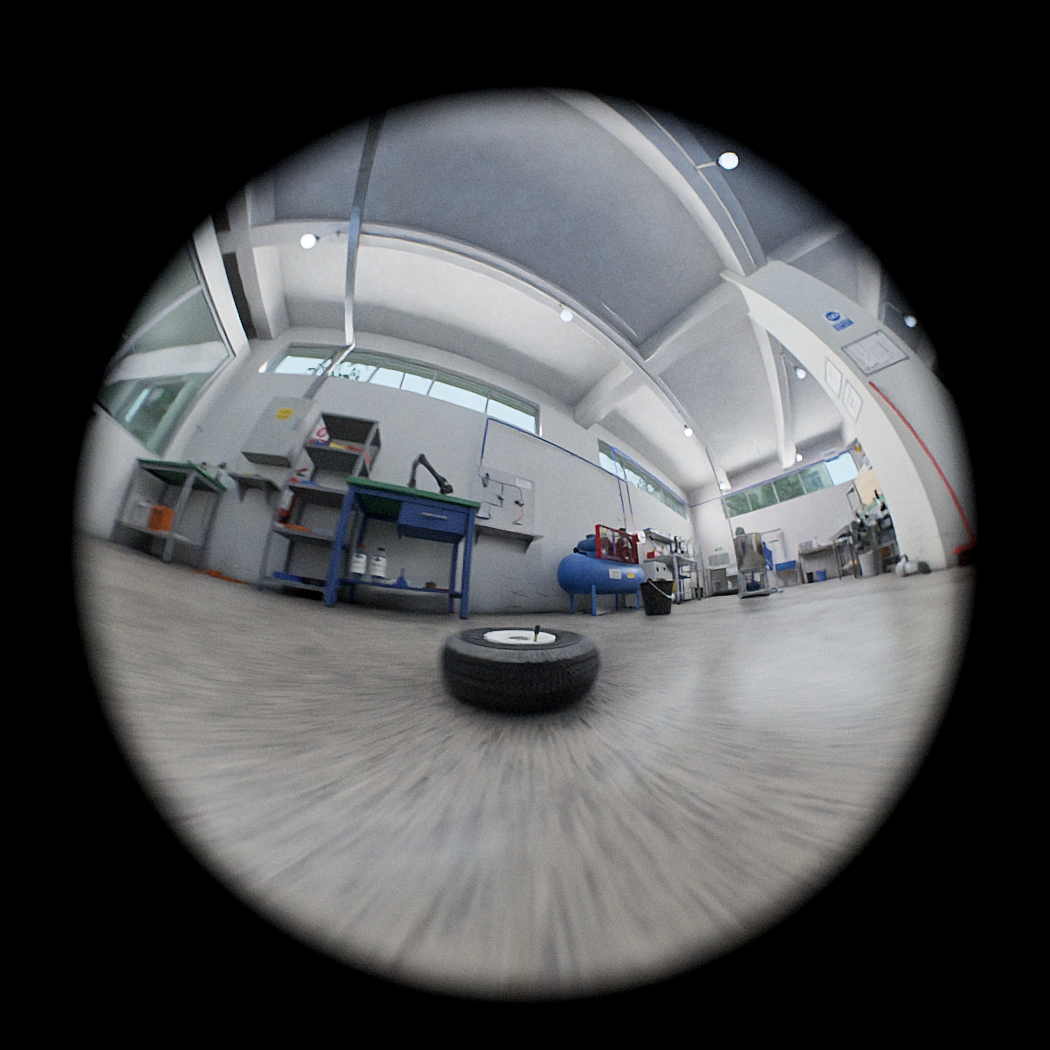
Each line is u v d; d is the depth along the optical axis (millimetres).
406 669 310
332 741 91
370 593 1445
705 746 97
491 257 947
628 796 74
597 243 839
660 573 2567
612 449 3724
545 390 3145
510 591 2090
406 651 420
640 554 3477
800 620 331
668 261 800
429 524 1281
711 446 3739
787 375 1154
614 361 2430
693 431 3039
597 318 1582
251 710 63
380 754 100
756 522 3963
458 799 77
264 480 907
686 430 2572
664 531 4279
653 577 2480
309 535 1001
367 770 78
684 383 2467
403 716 167
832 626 176
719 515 5046
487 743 147
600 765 112
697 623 773
